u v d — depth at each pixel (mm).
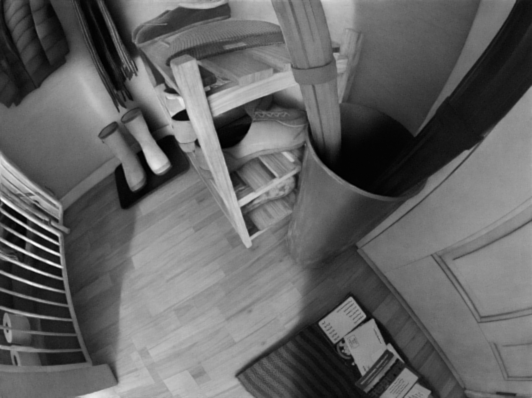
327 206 255
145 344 455
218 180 283
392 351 421
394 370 384
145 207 701
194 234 646
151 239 636
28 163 420
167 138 883
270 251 615
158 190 739
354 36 206
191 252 615
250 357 455
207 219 673
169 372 415
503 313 171
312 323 493
